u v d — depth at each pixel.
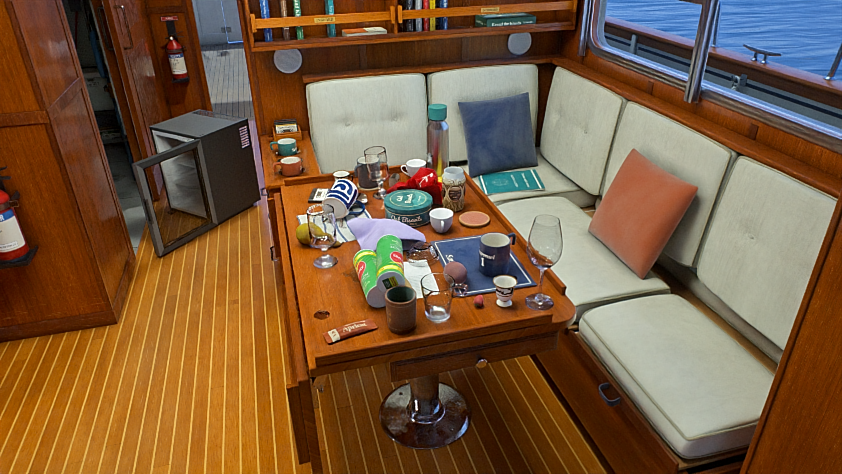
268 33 2.445
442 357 1.347
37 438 2.039
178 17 4.572
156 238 3.040
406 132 2.802
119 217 2.904
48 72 2.226
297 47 2.476
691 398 1.524
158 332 2.548
